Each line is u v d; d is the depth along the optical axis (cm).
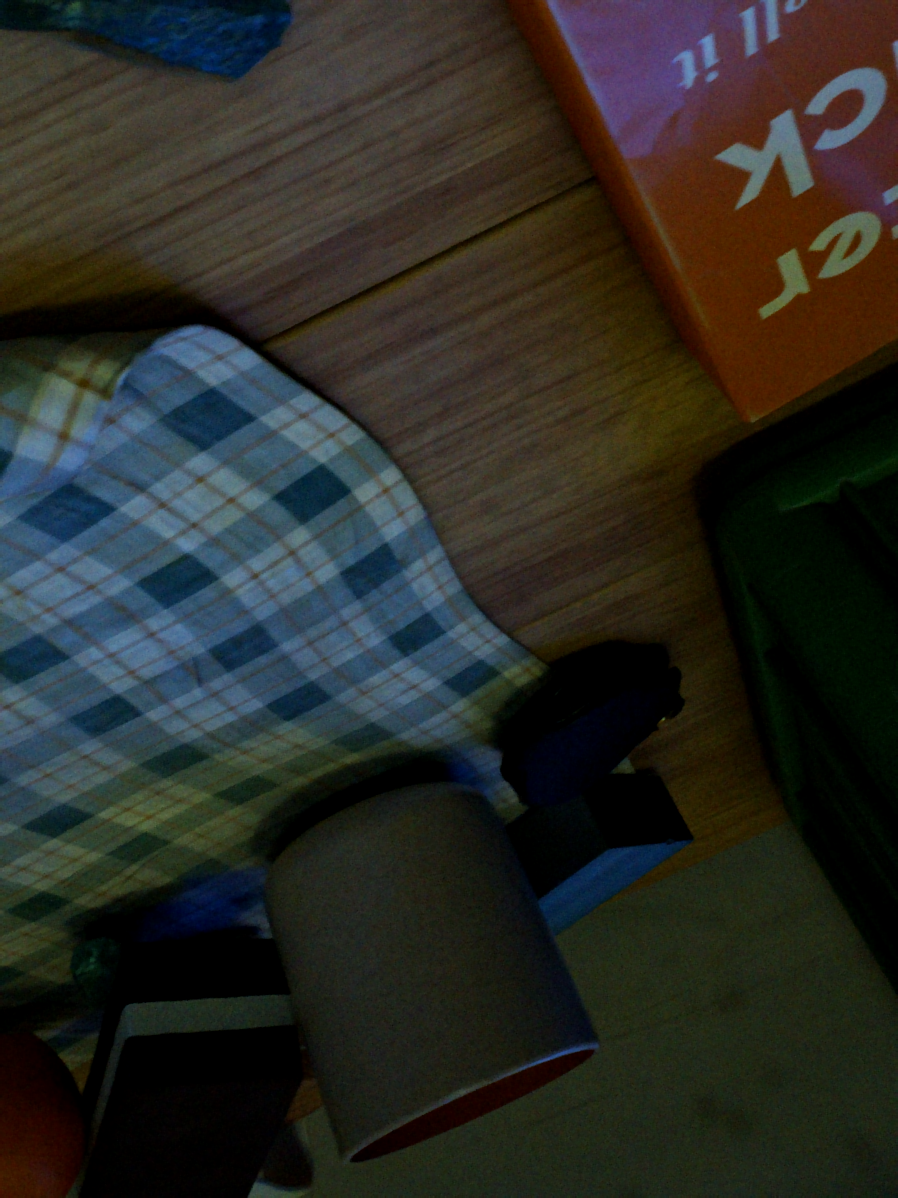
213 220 19.6
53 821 32.6
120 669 28.2
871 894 41.4
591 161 21.0
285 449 24.1
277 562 27.1
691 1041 54.4
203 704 30.6
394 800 34.7
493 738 37.4
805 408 29.7
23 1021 42.6
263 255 20.5
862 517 27.4
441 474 26.8
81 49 16.7
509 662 34.3
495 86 19.5
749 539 28.3
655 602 34.8
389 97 19.0
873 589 26.4
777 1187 50.3
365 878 33.3
